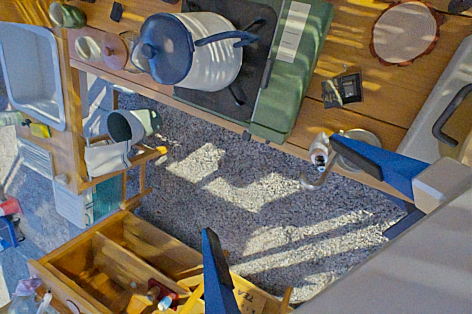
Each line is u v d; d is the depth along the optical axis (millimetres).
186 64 382
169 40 375
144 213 2245
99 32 768
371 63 494
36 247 3668
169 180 1948
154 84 746
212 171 1736
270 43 497
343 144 112
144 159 1600
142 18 684
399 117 505
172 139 1766
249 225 1745
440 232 57
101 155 1177
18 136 1221
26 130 1205
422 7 429
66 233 3066
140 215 2255
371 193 1307
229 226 1832
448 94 413
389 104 505
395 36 458
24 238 3701
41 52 1135
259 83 535
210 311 89
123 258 1751
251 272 1894
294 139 617
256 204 1650
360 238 1421
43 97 1237
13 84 1124
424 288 51
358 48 495
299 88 484
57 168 1204
